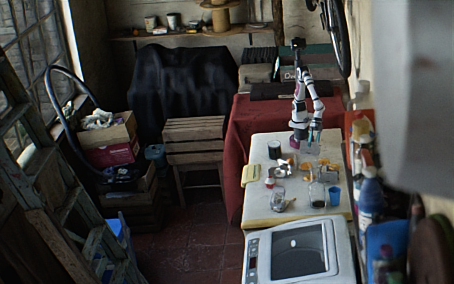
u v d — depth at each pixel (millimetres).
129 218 4176
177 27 4844
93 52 4436
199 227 4402
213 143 4386
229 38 5179
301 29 5313
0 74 2630
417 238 1544
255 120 4103
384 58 822
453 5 631
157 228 4280
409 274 1627
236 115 4110
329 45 4802
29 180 2567
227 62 4652
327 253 2767
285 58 4730
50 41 4736
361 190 1826
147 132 4542
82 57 4185
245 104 4292
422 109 688
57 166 2873
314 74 4631
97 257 3424
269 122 4137
